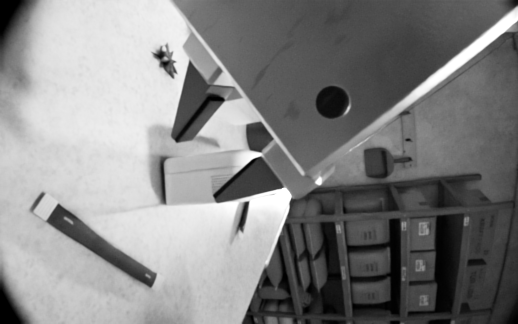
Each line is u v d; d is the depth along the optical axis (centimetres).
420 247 166.5
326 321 238.5
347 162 209.3
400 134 192.2
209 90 9.0
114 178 17.0
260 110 5.6
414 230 163.4
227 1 5.4
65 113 13.9
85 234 13.7
